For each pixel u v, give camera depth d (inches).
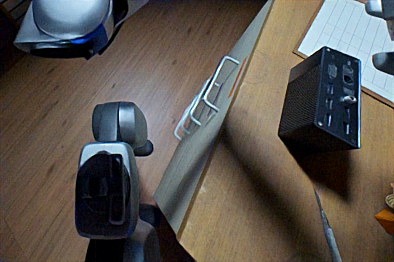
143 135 20.36
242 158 12.05
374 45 15.30
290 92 13.41
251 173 11.59
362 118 12.69
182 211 12.78
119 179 12.69
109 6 6.93
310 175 11.29
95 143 16.09
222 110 16.77
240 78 15.96
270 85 14.44
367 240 9.67
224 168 11.84
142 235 15.19
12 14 56.14
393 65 6.98
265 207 10.69
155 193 30.28
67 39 6.41
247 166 11.80
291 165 11.63
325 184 11.01
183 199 14.00
